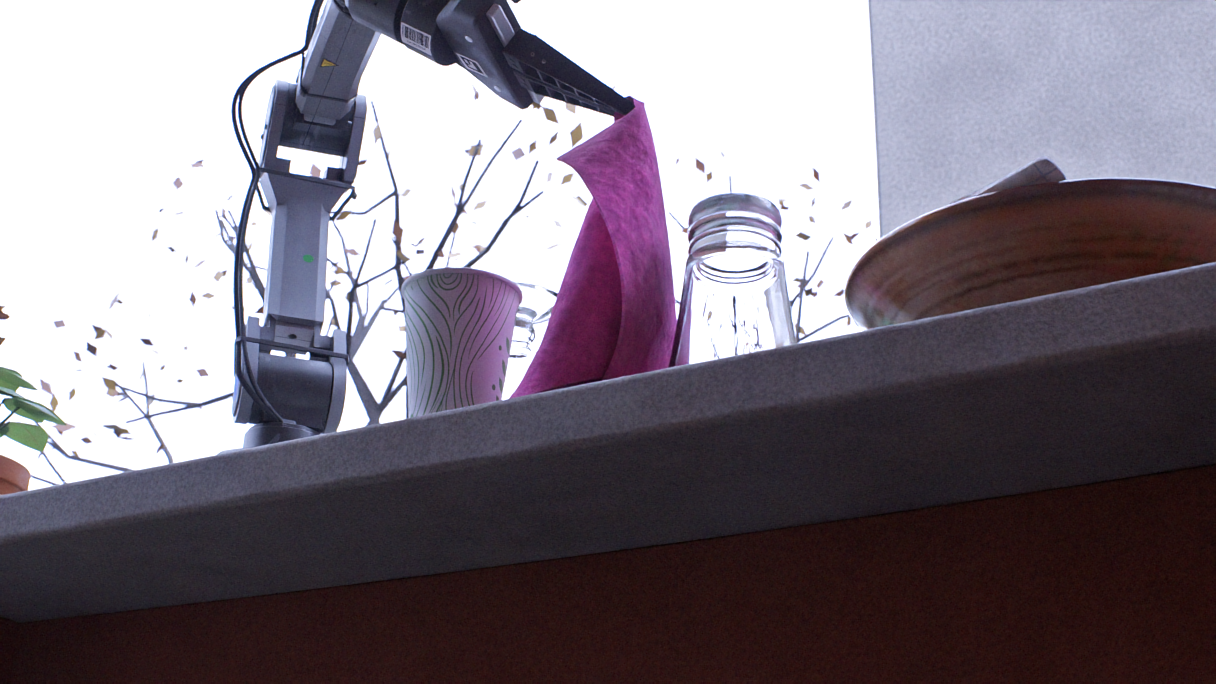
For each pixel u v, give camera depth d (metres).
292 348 1.312
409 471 0.991
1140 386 0.826
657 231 1.050
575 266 1.034
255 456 1.062
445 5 1.115
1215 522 0.924
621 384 0.931
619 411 0.925
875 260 0.940
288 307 1.353
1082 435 0.897
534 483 0.997
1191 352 0.783
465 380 1.045
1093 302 0.801
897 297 0.947
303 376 1.304
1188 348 0.778
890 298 0.953
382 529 1.100
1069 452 0.924
